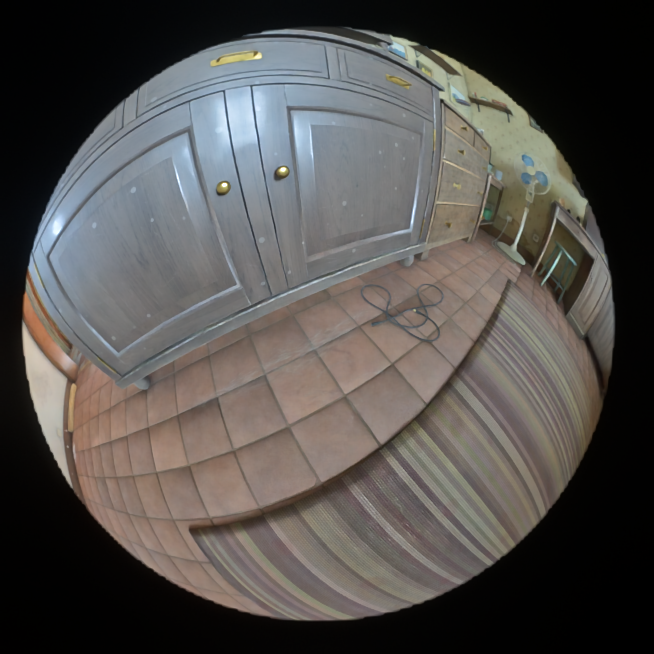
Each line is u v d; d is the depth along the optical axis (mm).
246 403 447
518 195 666
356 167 346
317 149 280
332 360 518
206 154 190
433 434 345
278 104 166
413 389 439
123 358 327
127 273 237
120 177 107
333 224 444
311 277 534
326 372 495
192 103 85
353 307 644
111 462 221
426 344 522
